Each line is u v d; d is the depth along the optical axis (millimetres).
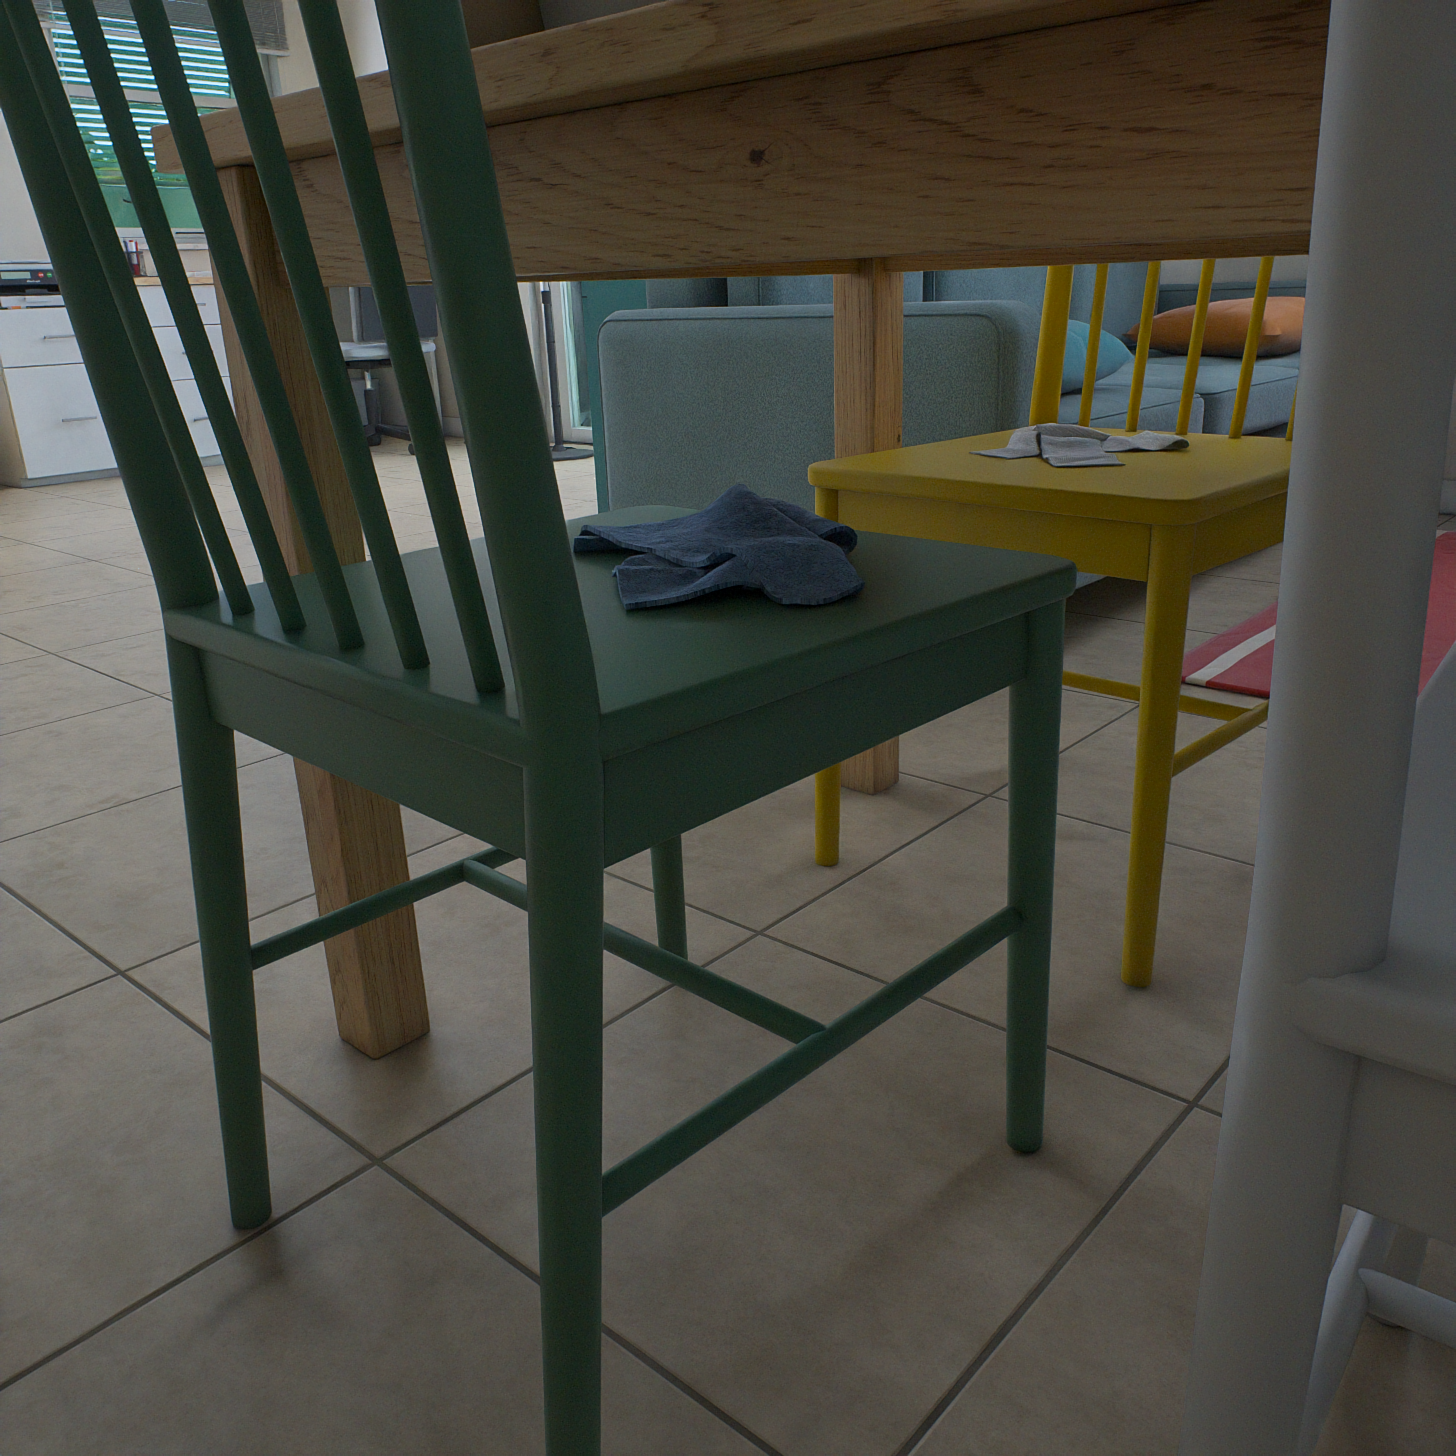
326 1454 717
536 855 543
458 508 540
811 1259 848
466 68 429
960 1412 729
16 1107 1042
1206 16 443
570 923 549
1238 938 1236
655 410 2214
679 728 570
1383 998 314
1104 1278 823
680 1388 752
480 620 561
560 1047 566
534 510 487
